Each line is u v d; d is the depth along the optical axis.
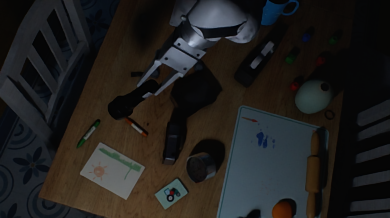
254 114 1.217
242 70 1.195
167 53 0.766
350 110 1.619
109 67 1.198
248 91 1.244
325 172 1.189
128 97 0.895
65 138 1.102
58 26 2.047
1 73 0.963
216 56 1.270
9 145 1.800
